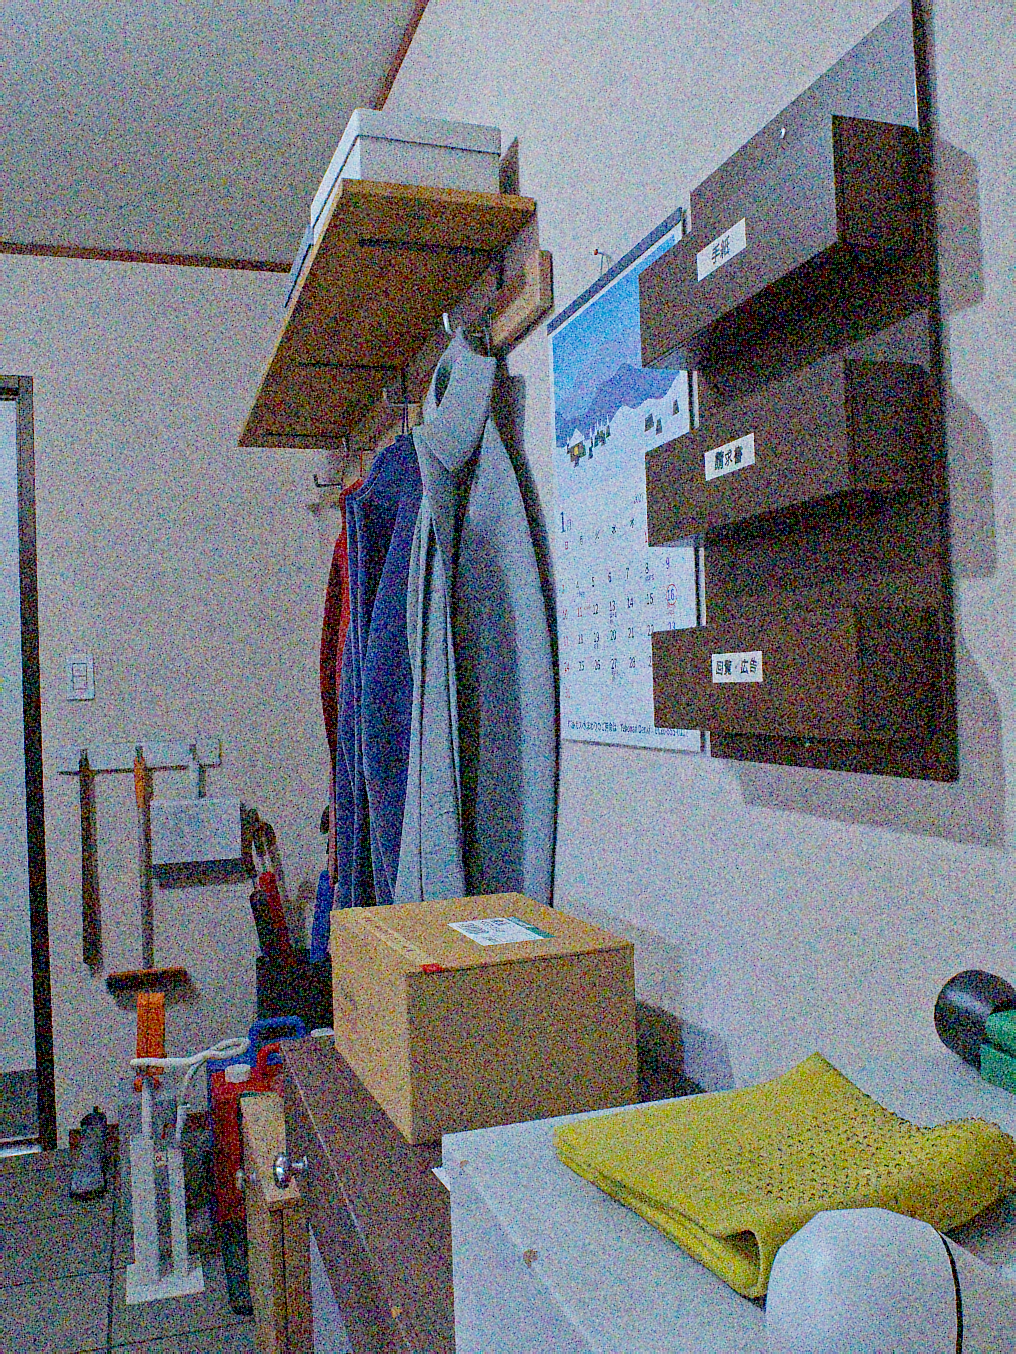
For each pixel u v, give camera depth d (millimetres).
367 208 1426
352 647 1925
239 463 3142
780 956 947
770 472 809
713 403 1007
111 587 3032
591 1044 1028
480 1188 478
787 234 778
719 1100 535
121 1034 3019
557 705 1434
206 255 3103
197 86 2224
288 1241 1693
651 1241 426
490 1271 475
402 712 1739
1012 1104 546
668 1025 1155
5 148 2441
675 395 1088
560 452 1383
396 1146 966
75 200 2719
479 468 1524
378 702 1726
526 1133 535
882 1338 287
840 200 724
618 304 1207
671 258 945
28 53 2078
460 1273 522
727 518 870
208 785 3102
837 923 868
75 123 2347
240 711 3132
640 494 1169
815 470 756
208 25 2017
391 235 1515
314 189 2715
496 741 1502
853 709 723
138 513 3057
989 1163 427
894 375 734
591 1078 1028
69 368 3008
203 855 3043
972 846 723
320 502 3172
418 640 1531
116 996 3017
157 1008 2235
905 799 786
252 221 2888
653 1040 1190
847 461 722
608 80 1226
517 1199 465
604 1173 456
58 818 2980
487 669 1498
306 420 2548
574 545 1348
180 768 3079
